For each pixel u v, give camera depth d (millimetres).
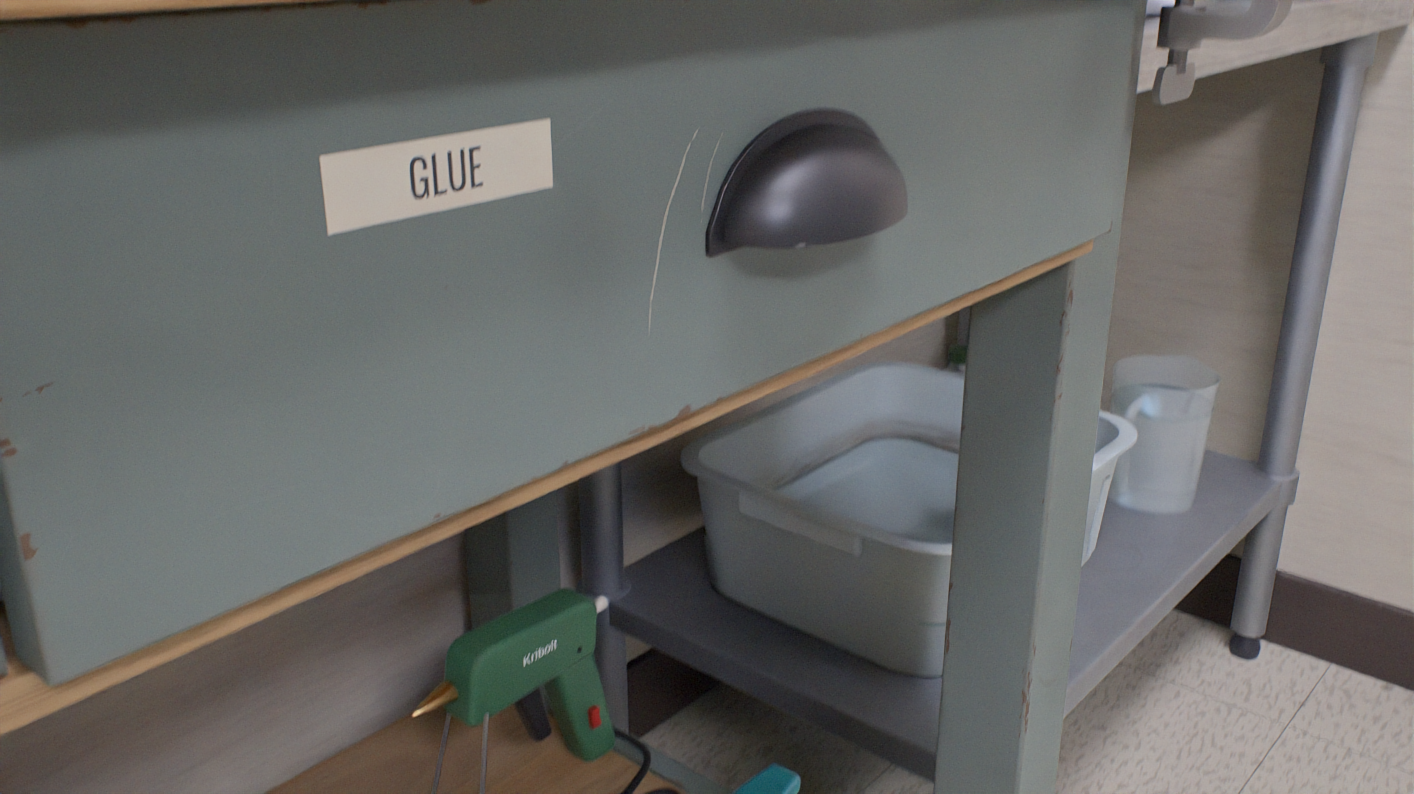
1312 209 1376
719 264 405
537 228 342
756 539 1161
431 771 1031
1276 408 1461
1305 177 1443
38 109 238
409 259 312
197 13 258
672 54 366
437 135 310
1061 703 815
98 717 926
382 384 314
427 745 1063
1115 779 1360
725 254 406
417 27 298
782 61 405
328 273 295
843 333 470
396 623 1125
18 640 272
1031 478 723
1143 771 1373
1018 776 789
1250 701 1493
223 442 284
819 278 450
